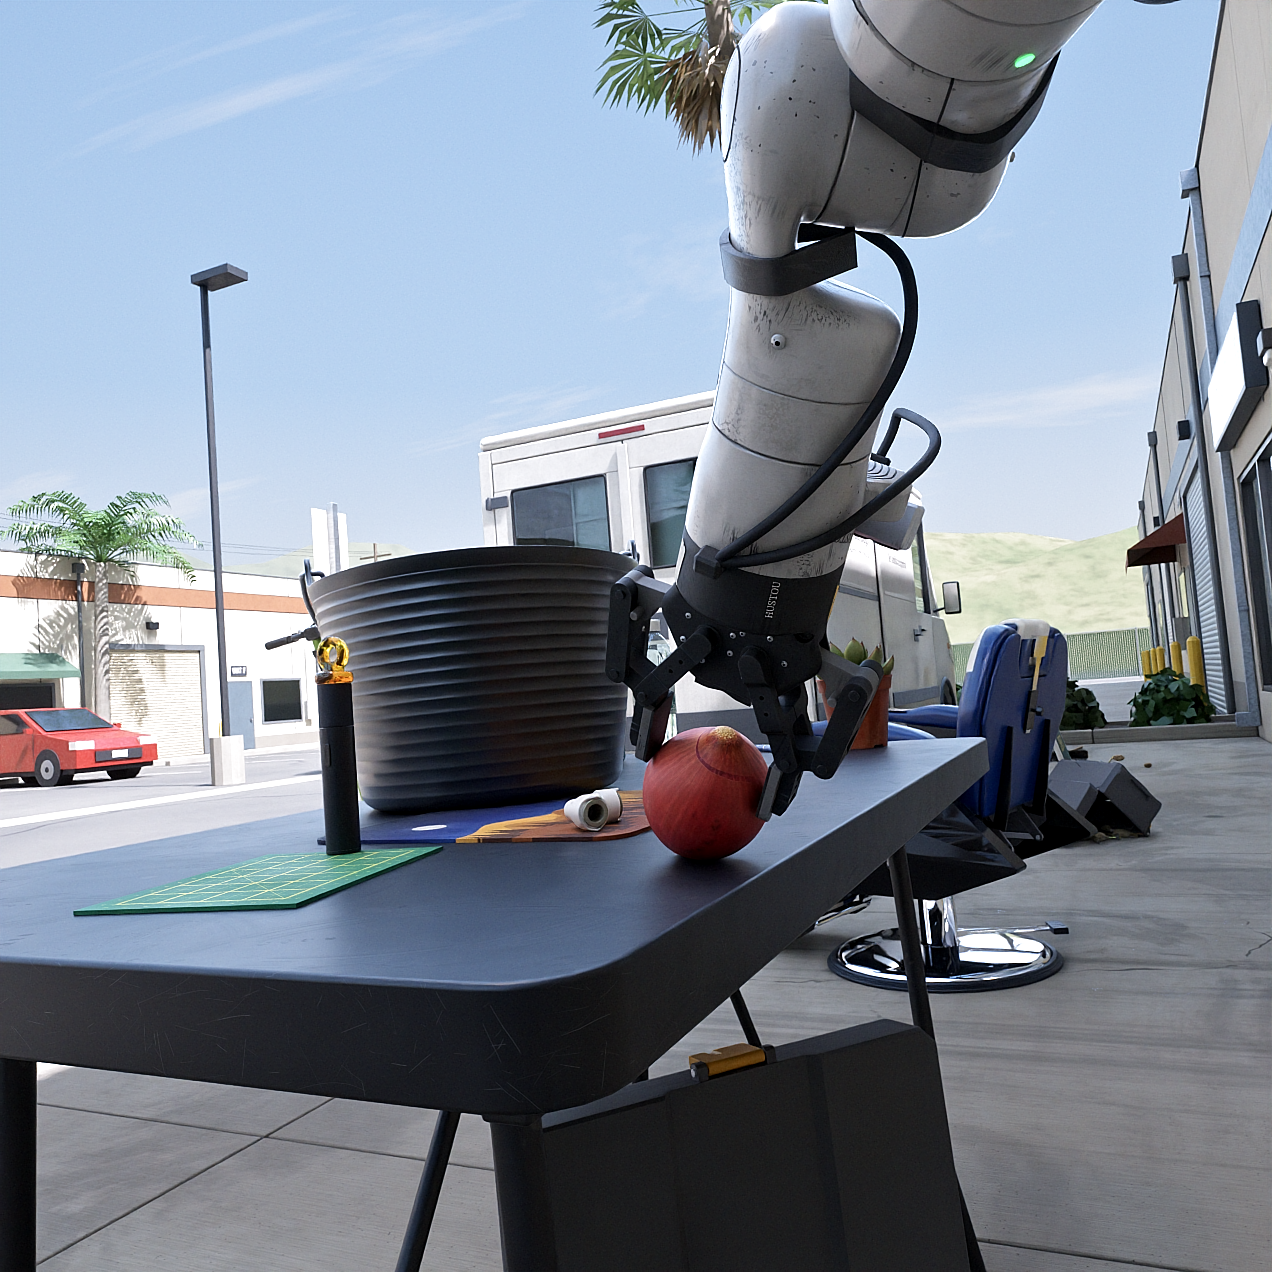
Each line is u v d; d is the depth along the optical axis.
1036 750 2.934
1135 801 4.764
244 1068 0.393
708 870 0.537
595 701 0.970
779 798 0.525
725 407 0.419
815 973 2.962
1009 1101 1.987
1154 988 2.596
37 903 0.598
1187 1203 1.569
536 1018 0.348
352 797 0.698
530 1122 0.411
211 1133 2.129
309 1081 0.380
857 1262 0.933
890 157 0.347
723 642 0.494
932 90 0.286
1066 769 5.057
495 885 0.540
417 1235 0.705
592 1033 0.355
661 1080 0.930
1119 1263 1.426
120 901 0.567
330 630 0.968
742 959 0.479
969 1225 1.310
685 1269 0.867
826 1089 0.951
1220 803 5.669
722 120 0.368
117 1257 1.653
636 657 0.542
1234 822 5.008
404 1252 0.699
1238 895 3.512
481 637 0.910
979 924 3.385
